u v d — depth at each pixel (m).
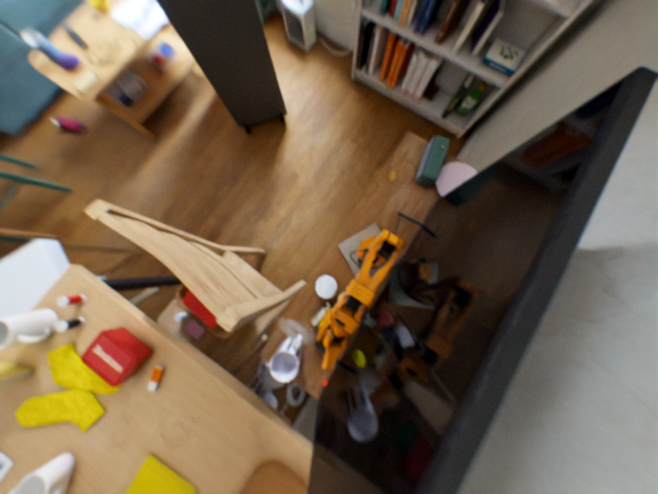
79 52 1.097
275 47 1.577
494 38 1.056
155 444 0.509
